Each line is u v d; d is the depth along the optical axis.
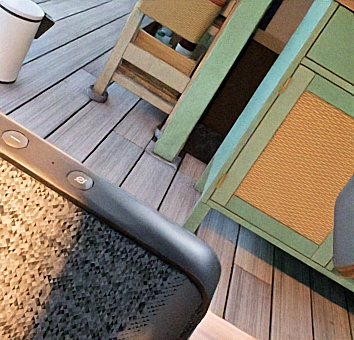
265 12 2.176
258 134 1.644
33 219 0.160
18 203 0.161
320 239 1.730
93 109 2.304
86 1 3.527
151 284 0.160
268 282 1.893
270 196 1.711
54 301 0.153
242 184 1.713
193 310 0.163
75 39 2.892
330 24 1.507
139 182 2.005
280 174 1.681
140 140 2.289
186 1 2.056
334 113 1.591
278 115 1.615
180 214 1.966
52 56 2.540
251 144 1.659
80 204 0.165
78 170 0.174
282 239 1.746
